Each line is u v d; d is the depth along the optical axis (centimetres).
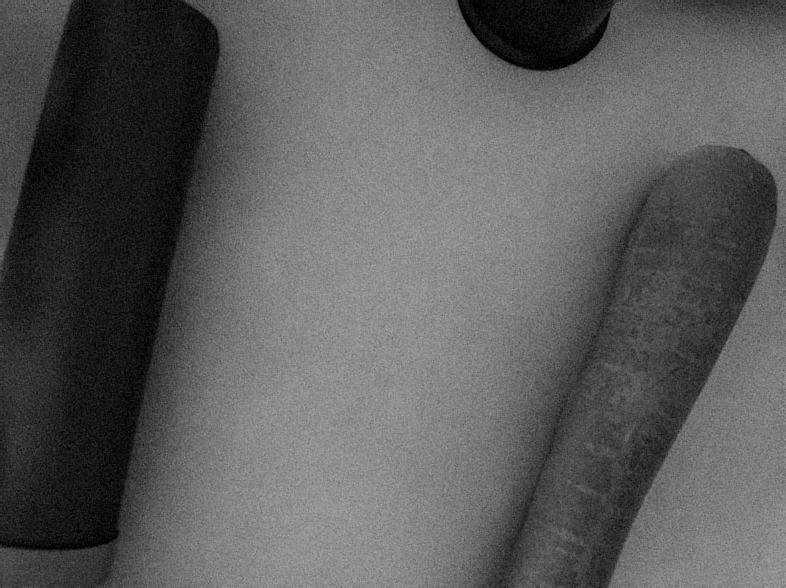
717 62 17.6
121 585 13.8
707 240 14.0
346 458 14.9
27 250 11.4
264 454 14.5
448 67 16.1
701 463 16.5
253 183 14.9
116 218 11.7
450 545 15.2
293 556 14.5
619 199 16.7
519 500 15.6
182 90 12.4
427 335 15.4
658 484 16.3
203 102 13.1
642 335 14.1
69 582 11.3
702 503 16.5
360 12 15.7
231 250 14.7
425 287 15.5
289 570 14.4
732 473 16.7
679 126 17.2
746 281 14.2
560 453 14.3
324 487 14.7
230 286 14.7
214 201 14.7
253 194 14.9
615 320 14.6
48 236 11.4
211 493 14.3
